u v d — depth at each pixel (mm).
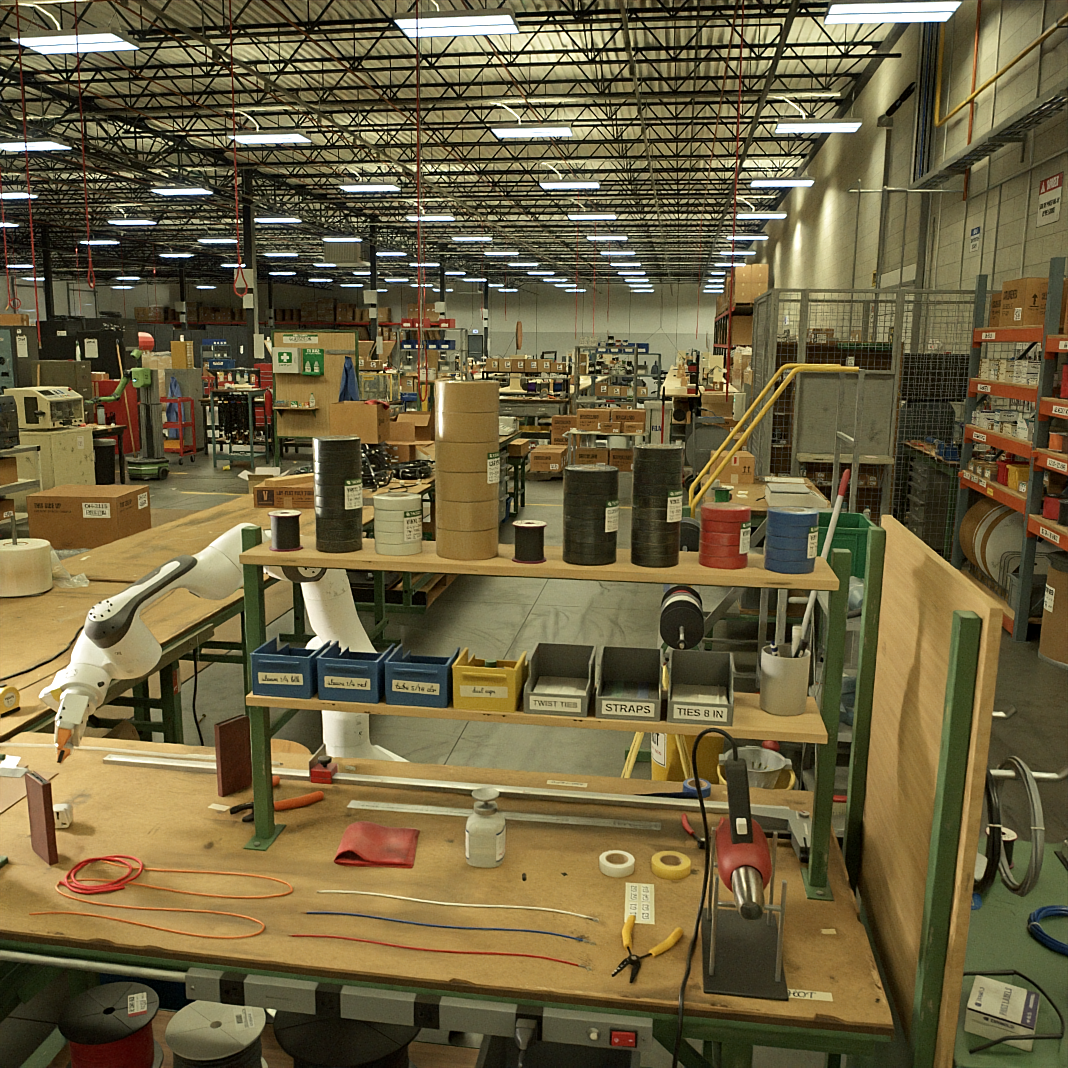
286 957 1496
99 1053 2002
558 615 6622
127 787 2057
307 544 1753
